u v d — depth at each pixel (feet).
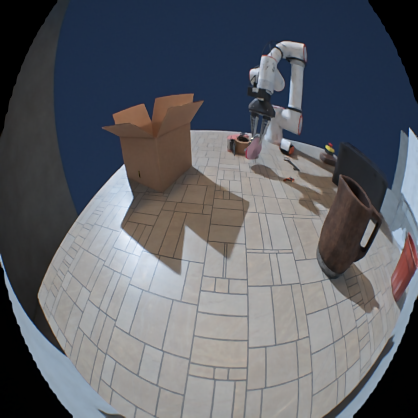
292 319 0.697
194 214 1.436
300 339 0.587
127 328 0.644
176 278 0.954
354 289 0.669
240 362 0.564
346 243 0.665
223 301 0.843
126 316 0.700
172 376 0.494
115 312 0.697
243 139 2.681
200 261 1.063
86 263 0.907
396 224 3.574
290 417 0.224
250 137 3.386
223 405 0.383
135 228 1.278
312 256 1.020
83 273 0.827
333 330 0.533
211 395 0.430
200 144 2.931
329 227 0.827
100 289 0.783
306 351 0.516
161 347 0.610
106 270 0.913
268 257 1.069
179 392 0.429
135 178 1.888
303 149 3.089
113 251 1.059
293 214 1.416
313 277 0.881
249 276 0.965
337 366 0.322
